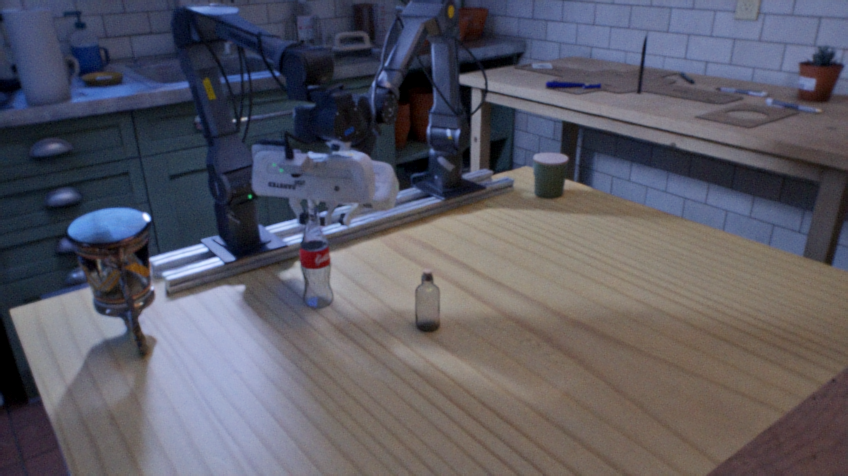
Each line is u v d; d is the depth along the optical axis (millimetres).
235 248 1261
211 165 1204
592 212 1499
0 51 1888
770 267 1235
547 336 1035
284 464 792
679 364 962
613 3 2308
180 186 2054
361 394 911
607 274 1222
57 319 1113
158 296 1179
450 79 1435
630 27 2277
